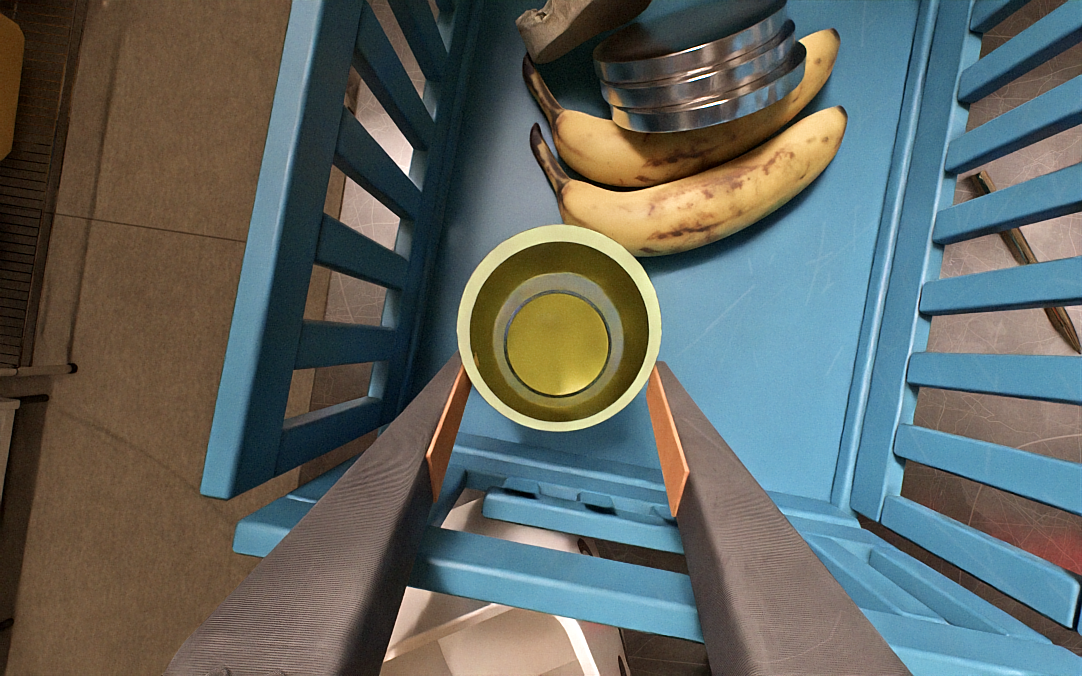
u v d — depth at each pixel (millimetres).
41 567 1252
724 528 104
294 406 1246
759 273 275
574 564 140
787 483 274
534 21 239
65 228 1259
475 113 278
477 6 268
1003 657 132
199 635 80
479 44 278
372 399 231
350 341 187
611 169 250
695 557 112
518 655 280
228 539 1246
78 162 1260
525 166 277
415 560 128
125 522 1250
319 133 140
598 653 174
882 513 233
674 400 148
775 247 275
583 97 277
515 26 278
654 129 218
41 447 1255
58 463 1254
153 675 1246
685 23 234
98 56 1262
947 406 285
